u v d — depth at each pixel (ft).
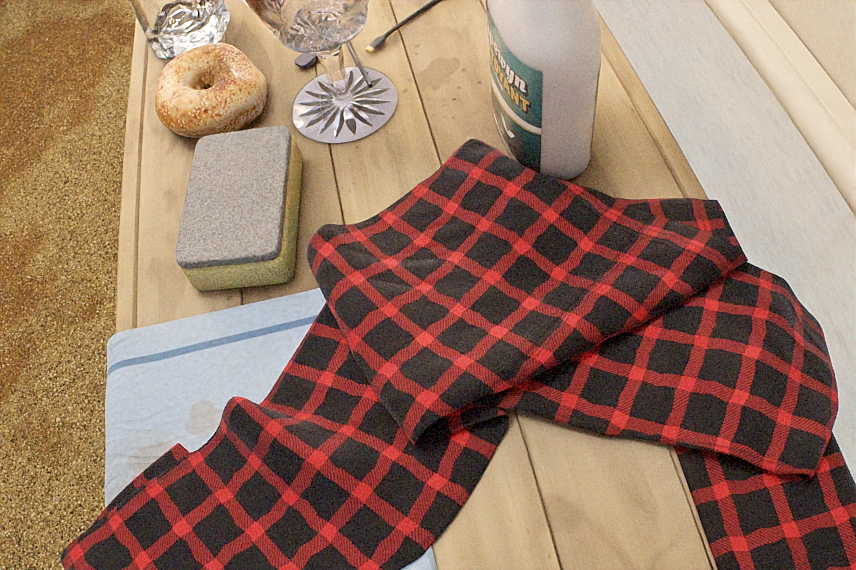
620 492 1.144
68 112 4.679
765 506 1.086
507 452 1.206
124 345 1.394
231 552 1.146
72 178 4.317
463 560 1.120
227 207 1.424
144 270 1.513
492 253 1.359
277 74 1.794
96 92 4.747
